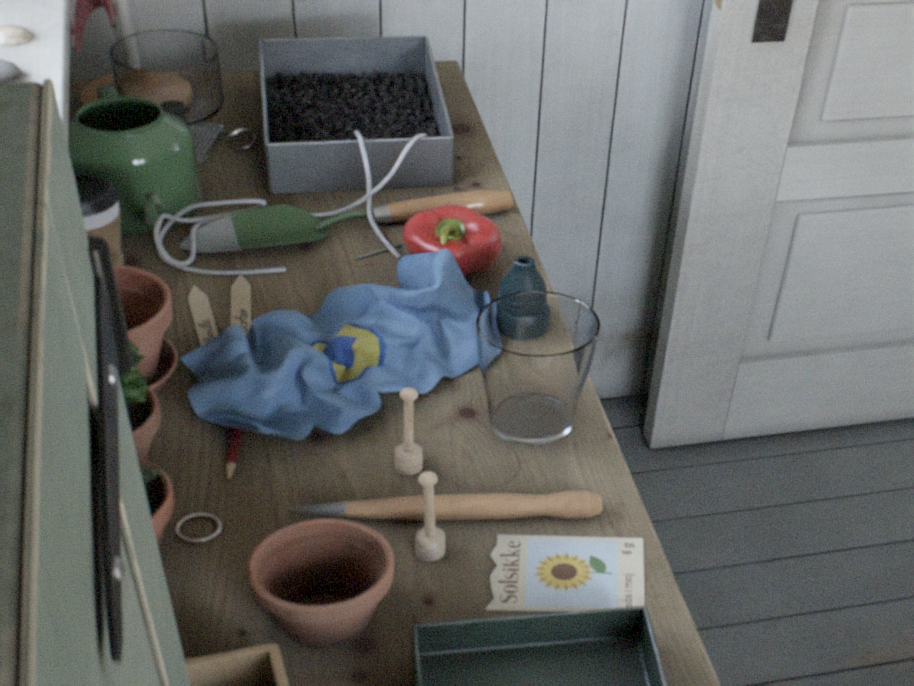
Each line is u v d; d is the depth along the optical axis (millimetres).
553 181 2096
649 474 2329
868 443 2431
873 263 2184
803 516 2279
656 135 2081
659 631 1080
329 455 1204
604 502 1186
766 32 1814
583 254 2215
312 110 1620
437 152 1514
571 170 2090
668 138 2091
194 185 1450
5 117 301
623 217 2180
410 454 1180
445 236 1351
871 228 2128
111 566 288
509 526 1155
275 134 1577
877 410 2443
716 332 2201
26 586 202
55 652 210
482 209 1492
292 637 1039
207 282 1381
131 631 344
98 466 324
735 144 1939
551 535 1151
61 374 264
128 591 351
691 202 1996
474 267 1395
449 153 1518
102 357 332
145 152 1381
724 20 1789
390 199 1521
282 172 1493
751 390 2323
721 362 2254
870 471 2376
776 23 1808
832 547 2230
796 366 2307
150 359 1221
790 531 2250
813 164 2000
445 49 1890
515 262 1305
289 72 1681
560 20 1901
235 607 1066
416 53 1696
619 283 2279
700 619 2093
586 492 1163
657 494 2294
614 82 1995
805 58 1863
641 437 2399
